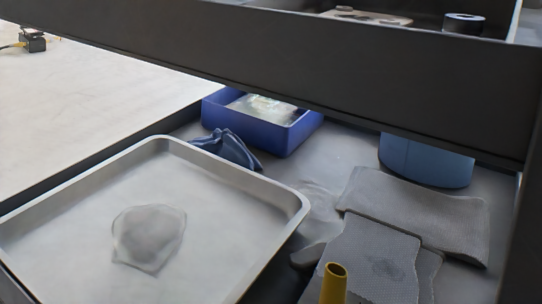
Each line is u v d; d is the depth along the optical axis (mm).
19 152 1123
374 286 438
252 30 203
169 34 240
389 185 636
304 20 185
